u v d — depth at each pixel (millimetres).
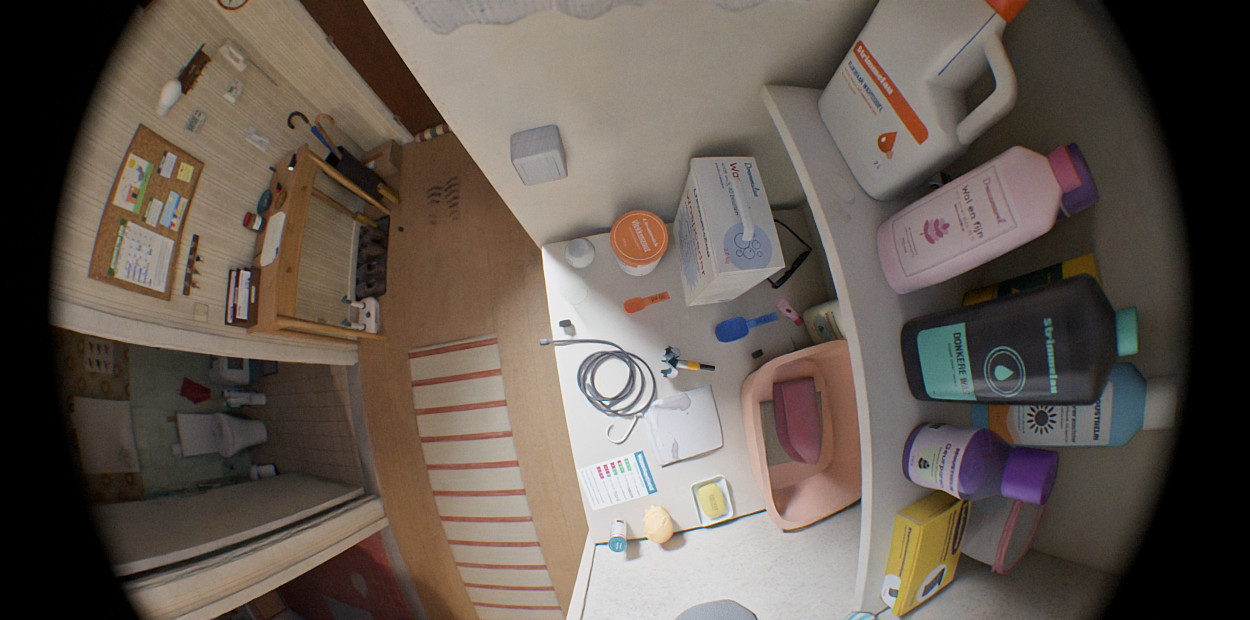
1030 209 91
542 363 1558
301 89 975
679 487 633
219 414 1064
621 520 609
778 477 625
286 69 788
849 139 274
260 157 818
